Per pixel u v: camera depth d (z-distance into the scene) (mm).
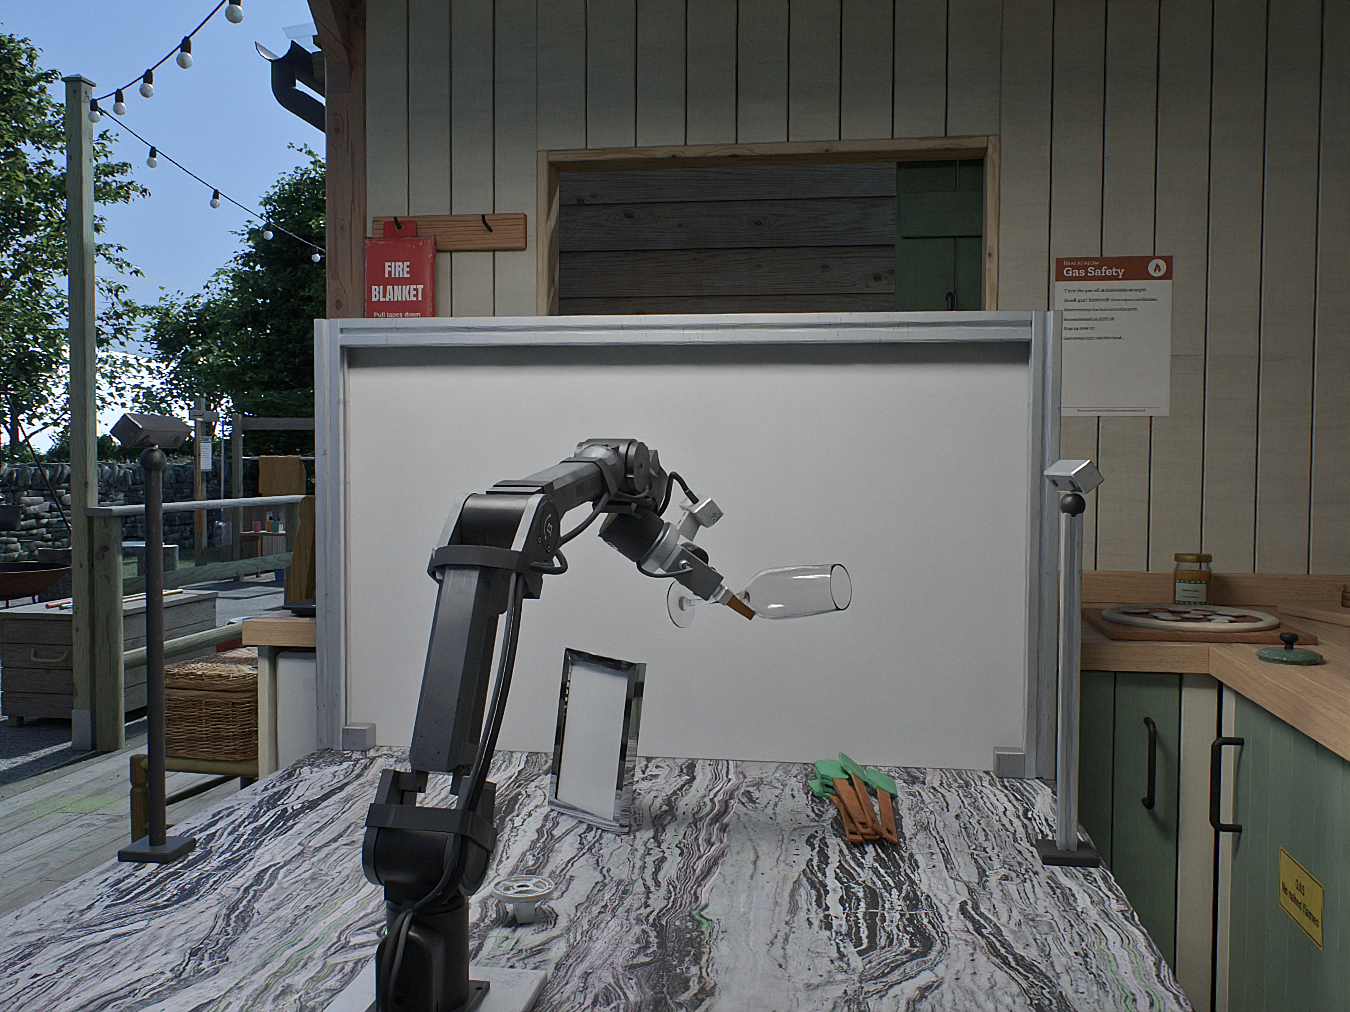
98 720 4887
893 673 1783
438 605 1022
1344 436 2263
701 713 1826
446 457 1868
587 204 3257
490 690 1872
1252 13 2259
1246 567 2297
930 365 1759
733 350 1799
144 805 2924
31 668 5284
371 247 2475
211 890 1265
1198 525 2307
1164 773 1824
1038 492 1705
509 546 1072
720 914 1206
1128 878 1837
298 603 2100
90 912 1202
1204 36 2273
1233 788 1730
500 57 2475
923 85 2353
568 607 1850
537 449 1847
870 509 1779
